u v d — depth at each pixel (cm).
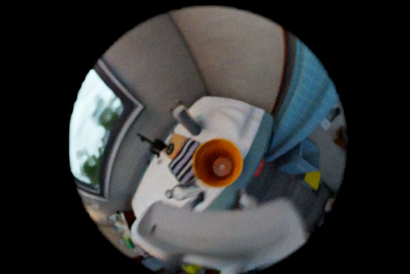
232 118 31.7
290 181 59.7
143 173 45.6
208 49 26.5
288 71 14.9
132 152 40.4
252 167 26.5
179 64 35.0
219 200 24.8
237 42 15.0
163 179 36.7
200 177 20.0
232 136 32.7
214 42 19.6
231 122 30.9
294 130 27.2
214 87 61.9
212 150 26.4
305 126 17.0
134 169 45.1
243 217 5.2
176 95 50.4
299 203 35.1
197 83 57.5
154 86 33.7
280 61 11.5
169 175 36.6
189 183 28.7
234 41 15.0
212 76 50.5
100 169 16.6
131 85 21.3
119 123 25.4
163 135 59.3
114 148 24.8
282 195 57.1
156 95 38.6
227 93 60.0
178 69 37.5
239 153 18.4
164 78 35.2
